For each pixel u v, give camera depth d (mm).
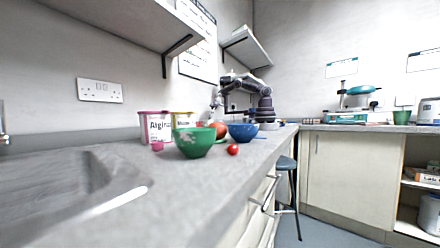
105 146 442
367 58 1140
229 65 1303
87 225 106
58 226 103
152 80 675
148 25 490
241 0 1461
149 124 431
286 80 1566
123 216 115
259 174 225
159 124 441
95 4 395
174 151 342
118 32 523
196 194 145
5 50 348
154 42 598
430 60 945
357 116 958
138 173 198
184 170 213
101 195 145
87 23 470
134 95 608
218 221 123
